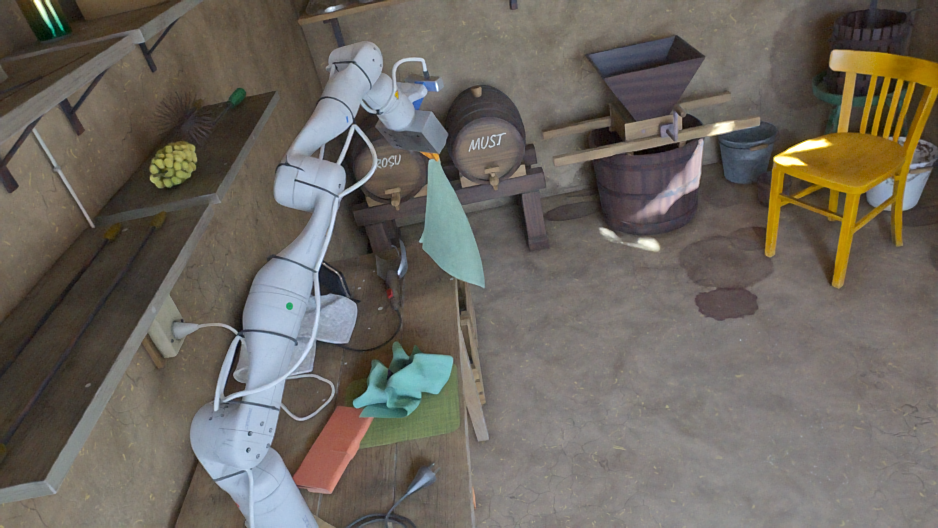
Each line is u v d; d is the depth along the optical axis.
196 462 1.400
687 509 1.933
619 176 3.016
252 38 2.333
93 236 1.139
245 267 1.870
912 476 1.883
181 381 1.404
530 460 2.191
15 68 0.940
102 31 1.078
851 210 2.398
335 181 1.066
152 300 0.916
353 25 3.100
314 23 3.084
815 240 2.880
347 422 1.336
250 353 0.974
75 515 1.019
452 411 1.342
